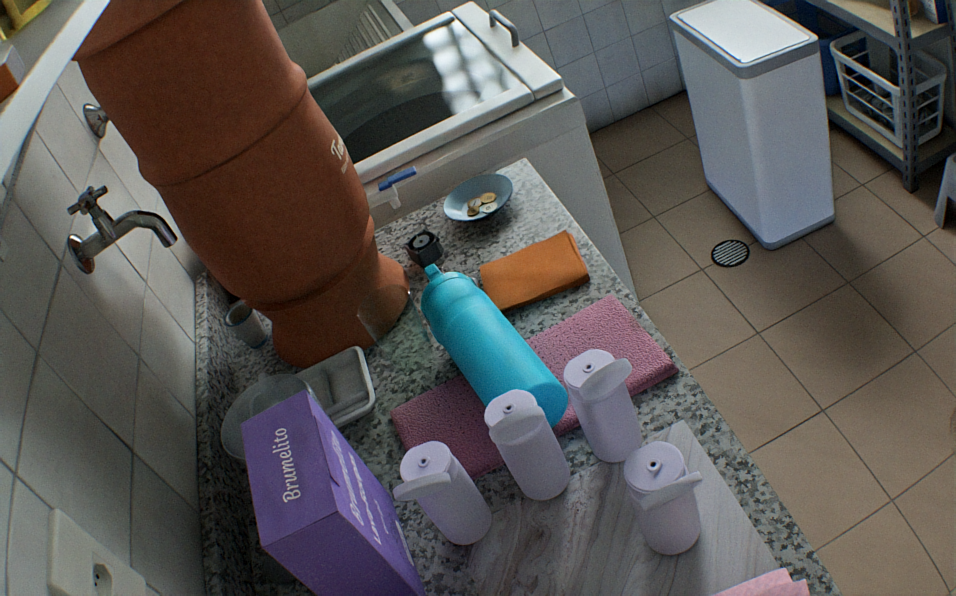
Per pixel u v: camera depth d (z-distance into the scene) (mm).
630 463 603
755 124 1795
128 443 718
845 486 1502
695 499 624
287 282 901
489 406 703
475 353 808
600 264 962
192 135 765
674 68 2744
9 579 429
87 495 598
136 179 1081
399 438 875
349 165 926
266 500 614
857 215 2040
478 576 709
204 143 775
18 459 521
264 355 1077
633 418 720
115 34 678
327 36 2261
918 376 1605
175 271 1084
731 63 1726
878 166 2146
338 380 978
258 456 655
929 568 1269
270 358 1067
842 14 1907
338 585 638
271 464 642
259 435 674
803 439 1629
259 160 809
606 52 2633
